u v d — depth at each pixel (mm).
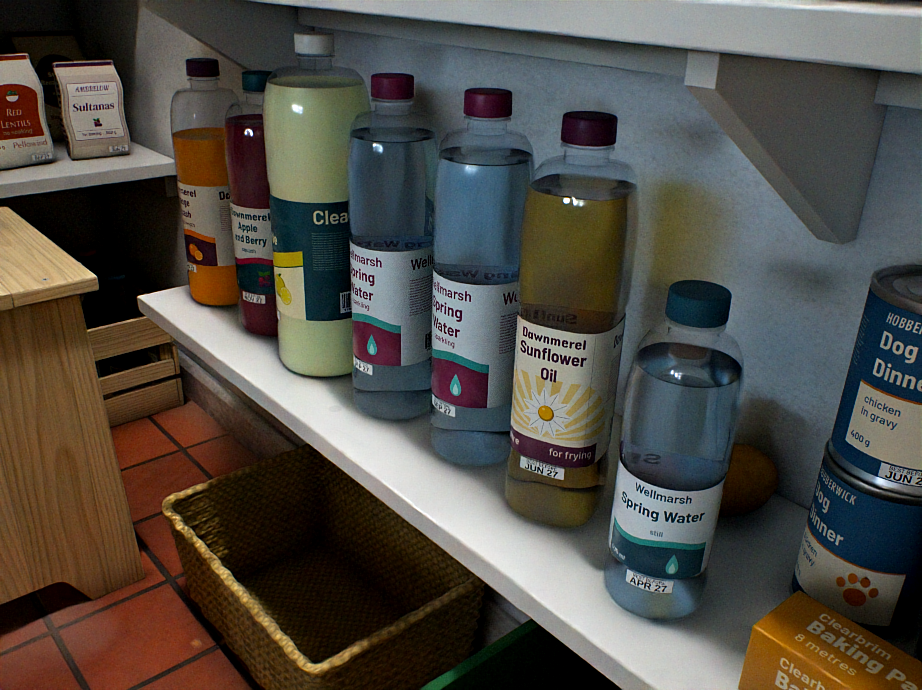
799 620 459
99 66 1344
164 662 1000
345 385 799
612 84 673
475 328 620
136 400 1499
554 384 555
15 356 920
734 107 409
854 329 573
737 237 623
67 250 1715
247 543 1128
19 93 1266
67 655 1006
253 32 928
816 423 613
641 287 705
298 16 956
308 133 706
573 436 567
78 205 1698
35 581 1029
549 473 584
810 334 598
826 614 463
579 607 532
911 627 514
